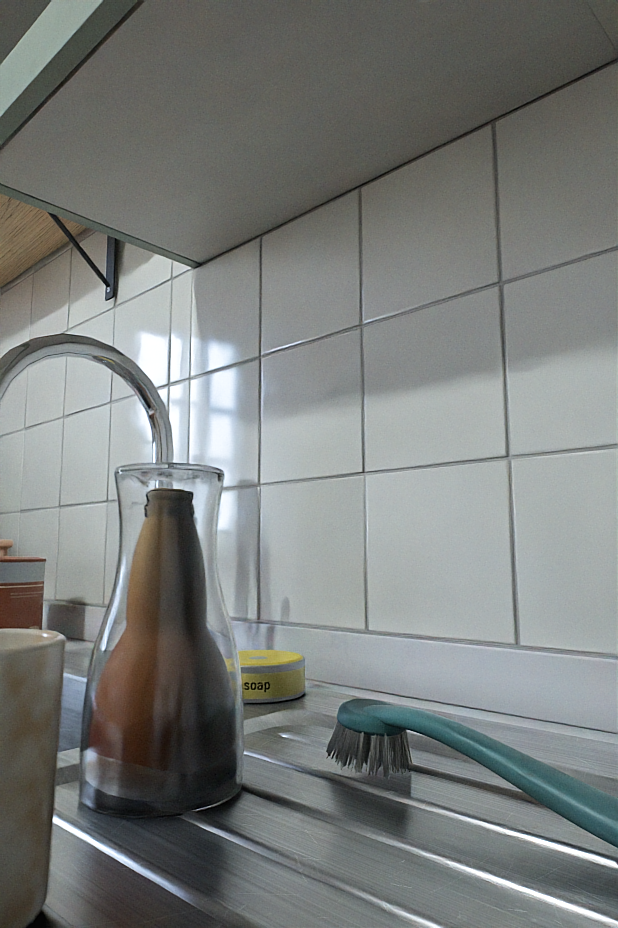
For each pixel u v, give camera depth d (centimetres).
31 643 27.0
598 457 49.0
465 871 26.4
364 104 56.2
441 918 22.6
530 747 41.0
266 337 76.2
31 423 118.2
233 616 75.4
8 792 21.3
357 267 67.5
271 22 47.4
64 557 104.7
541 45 49.7
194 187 68.8
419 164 63.2
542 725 47.1
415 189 63.3
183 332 87.9
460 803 33.6
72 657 77.9
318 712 50.4
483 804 33.5
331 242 70.4
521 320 54.3
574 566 49.4
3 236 111.3
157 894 24.8
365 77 53.0
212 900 23.8
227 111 57.0
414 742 43.5
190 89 54.2
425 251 61.7
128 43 49.3
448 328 59.1
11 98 55.9
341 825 30.8
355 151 62.7
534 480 52.2
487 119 58.2
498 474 54.4
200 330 85.3
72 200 71.2
